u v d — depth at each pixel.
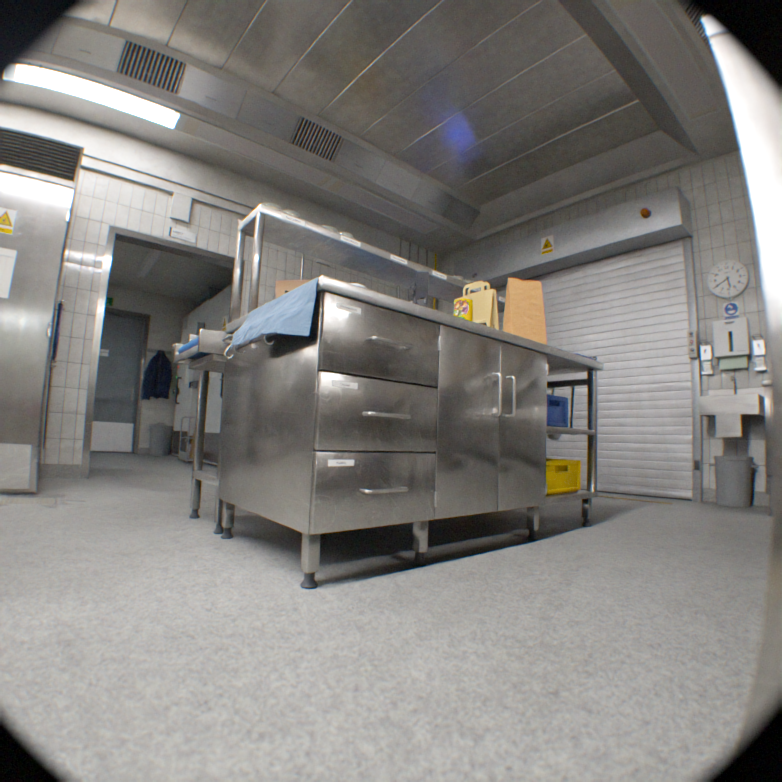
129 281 6.645
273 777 0.492
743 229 3.277
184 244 3.924
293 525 1.267
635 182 4.008
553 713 0.648
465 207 5.119
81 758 0.461
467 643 0.911
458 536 1.982
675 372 3.620
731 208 3.352
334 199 4.691
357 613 1.059
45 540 1.468
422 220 5.078
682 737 0.551
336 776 0.503
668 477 3.589
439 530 2.100
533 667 0.804
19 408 2.327
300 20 2.732
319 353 1.243
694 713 0.610
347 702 0.676
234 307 1.840
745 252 3.264
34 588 1.015
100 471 3.940
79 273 3.367
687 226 3.495
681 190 3.687
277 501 1.360
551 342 4.593
